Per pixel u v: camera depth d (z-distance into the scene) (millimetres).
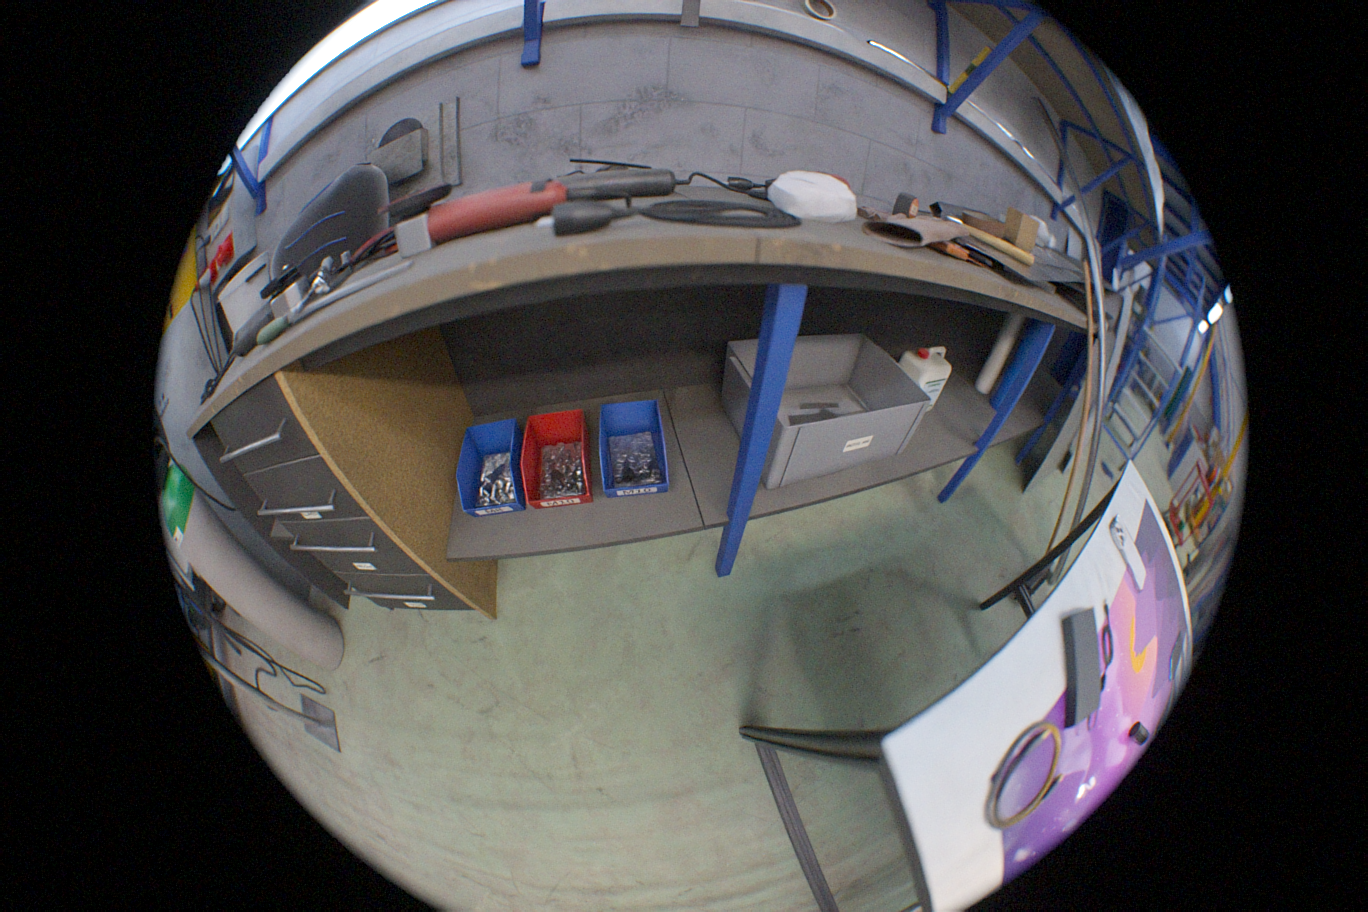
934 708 160
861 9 319
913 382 913
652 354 1056
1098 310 622
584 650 830
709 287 946
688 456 955
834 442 827
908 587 993
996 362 1200
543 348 936
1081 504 787
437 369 764
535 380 1000
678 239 299
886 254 354
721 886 277
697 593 991
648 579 1014
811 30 387
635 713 712
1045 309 500
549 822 405
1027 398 1357
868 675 786
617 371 1064
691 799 528
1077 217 828
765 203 542
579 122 551
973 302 511
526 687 717
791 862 337
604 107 538
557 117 524
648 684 778
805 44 455
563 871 262
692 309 983
